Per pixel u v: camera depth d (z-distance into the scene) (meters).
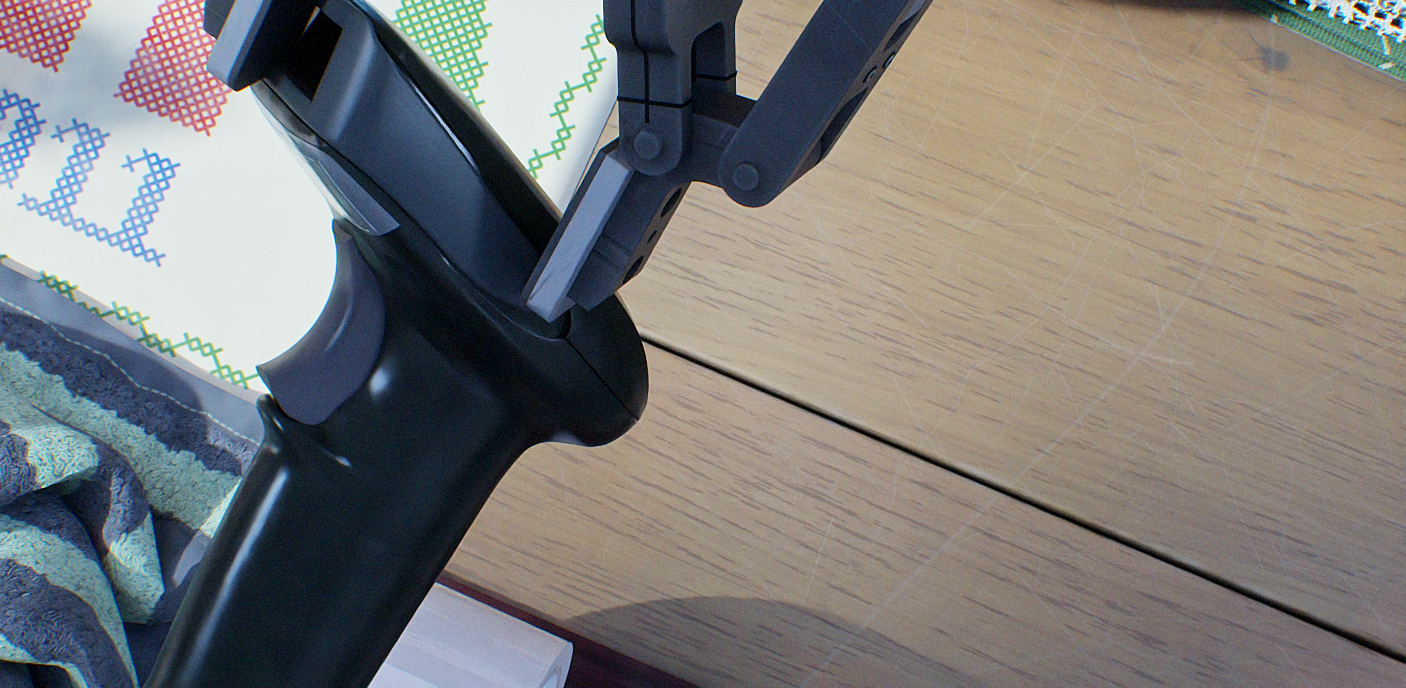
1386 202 0.883
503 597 0.855
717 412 0.867
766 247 0.879
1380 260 0.879
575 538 0.859
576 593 0.855
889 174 0.884
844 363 0.871
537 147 0.885
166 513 0.843
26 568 0.800
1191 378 0.870
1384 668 0.851
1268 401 0.869
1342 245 0.880
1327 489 0.863
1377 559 0.858
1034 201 0.883
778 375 0.870
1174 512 0.861
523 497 0.861
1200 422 0.867
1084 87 0.891
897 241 0.879
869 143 0.886
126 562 0.818
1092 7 0.897
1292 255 0.879
